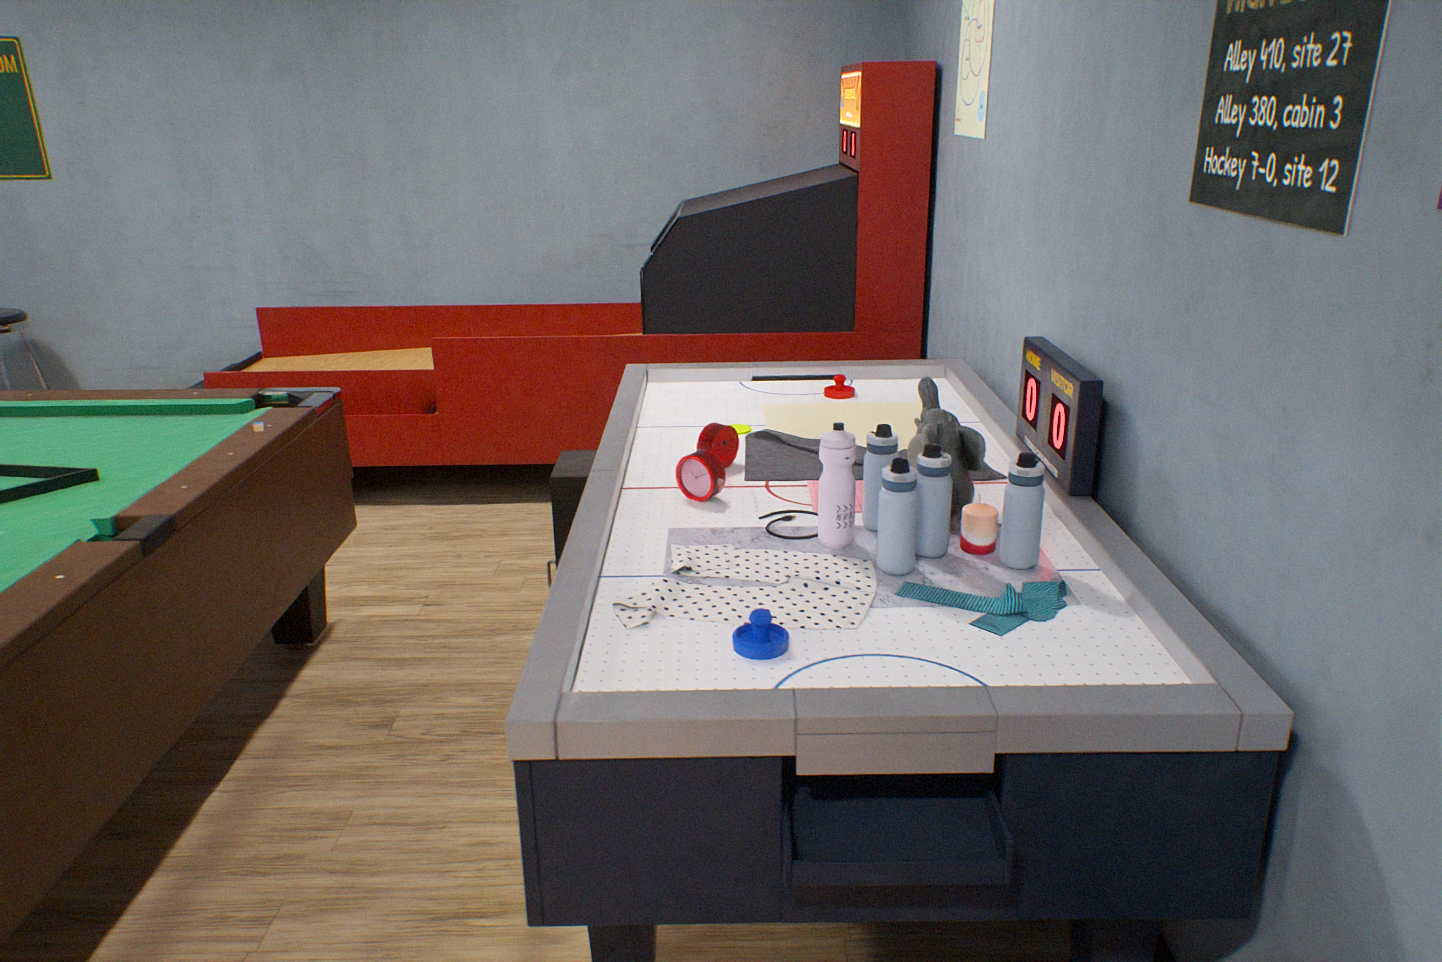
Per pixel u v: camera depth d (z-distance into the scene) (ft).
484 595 12.424
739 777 5.083
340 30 15.652
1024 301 9.751
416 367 15.402
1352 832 4.805
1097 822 5.178
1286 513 5.296
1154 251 6.841
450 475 16.407
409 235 16.634
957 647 5.838
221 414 10.629
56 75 15.850
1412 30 4.329
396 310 16.483
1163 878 5.290
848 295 14.076
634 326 16.586
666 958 7.173
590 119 16.075
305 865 8.104
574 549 6.801
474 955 7.228
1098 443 7.889
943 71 13.134
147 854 8.265
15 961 7.286
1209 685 5.158
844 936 7.337
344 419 11.152
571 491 8.992
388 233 16.623
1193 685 5.160
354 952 7.277
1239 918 5.373
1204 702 5.017
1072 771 5.080
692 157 16.265
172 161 16.255
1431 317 4.220
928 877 5.001
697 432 9.637
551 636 5.706
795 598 6.405
